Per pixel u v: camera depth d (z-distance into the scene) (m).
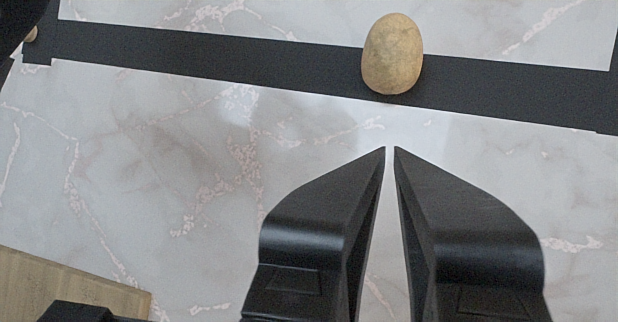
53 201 0.333
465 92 0.238
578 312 0.219
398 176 0.125
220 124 0.287
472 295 0.065
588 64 0.219
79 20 0.328
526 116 0.228
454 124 0.239
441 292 0.067
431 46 0.244
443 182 0.095
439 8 0.243
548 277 0.223
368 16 0.256
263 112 0.277
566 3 0.223
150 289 0.302
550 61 0.225
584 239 0.218
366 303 0.253
